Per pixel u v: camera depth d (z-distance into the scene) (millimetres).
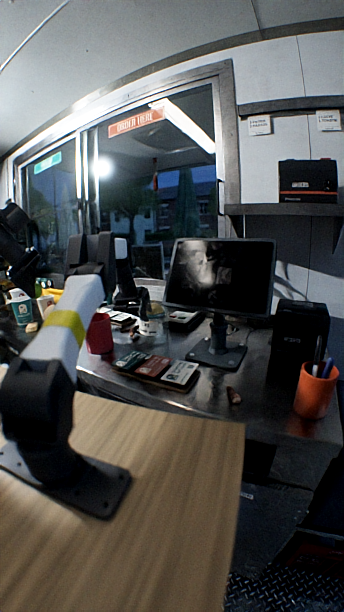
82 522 186
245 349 610
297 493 352
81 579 128
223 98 642
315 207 455
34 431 225
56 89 801
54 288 1276
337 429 317
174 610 108
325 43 427
